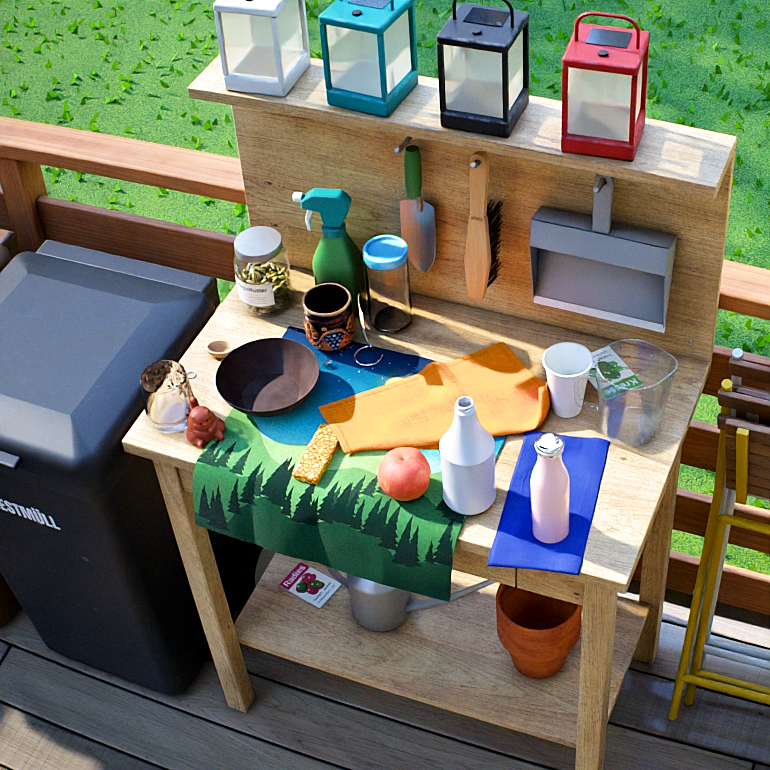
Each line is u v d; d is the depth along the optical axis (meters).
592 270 2.319
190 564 2.553
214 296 2.627
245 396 2.358
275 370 2.396
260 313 2.501
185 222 4.053
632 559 2.119
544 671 2.685
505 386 2.360
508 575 2.235
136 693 2.944
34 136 2.699
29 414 2.306
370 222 2.459
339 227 2.381
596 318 2.435
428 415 2.319
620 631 2.799
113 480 2.327
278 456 2.263
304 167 2.420
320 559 2.250
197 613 2.875
